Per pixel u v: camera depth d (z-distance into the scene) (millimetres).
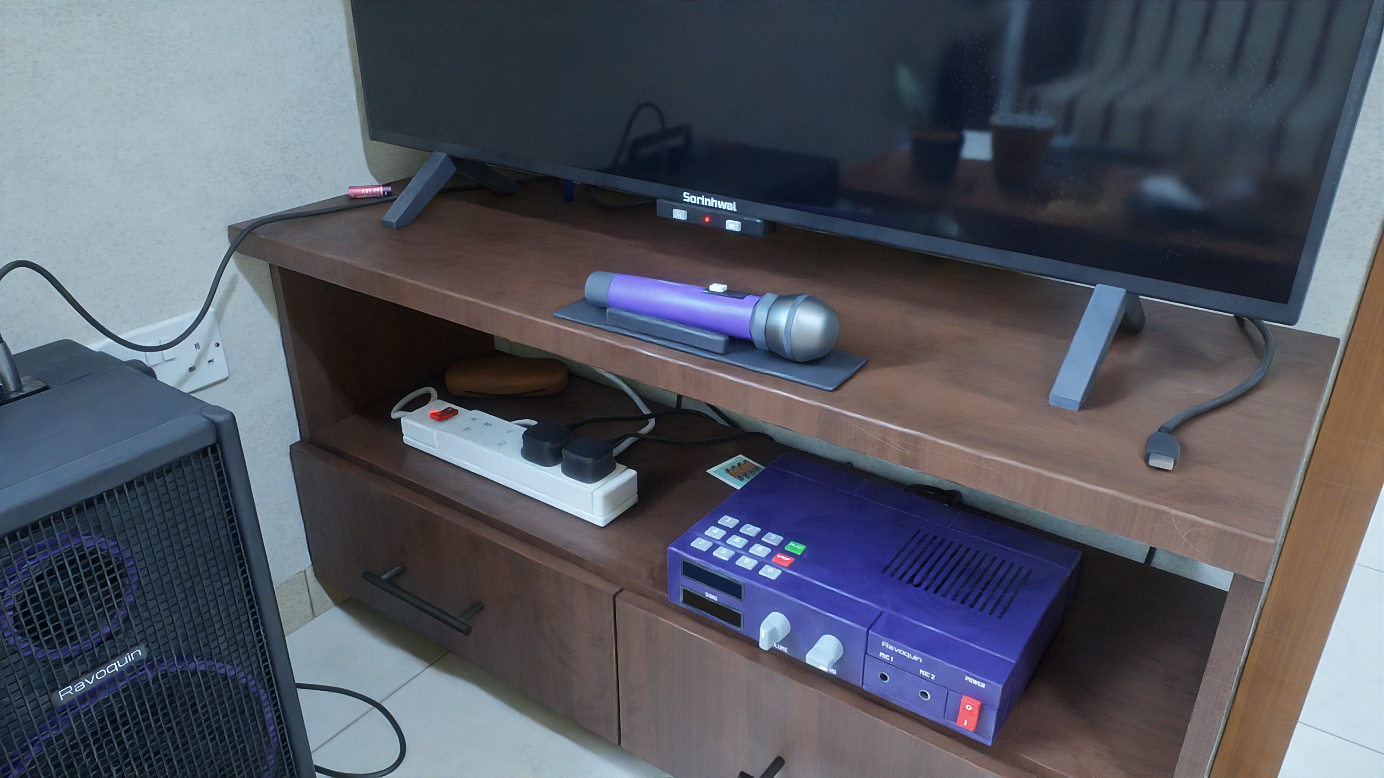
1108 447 663
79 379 862
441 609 1161
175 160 1039
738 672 904
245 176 1108
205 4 1024
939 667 775
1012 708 807
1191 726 686
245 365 1168
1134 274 733
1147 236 718
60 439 767
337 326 1221
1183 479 628
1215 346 812
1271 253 677
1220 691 665
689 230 1079
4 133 906
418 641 1309
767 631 832
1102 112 705
